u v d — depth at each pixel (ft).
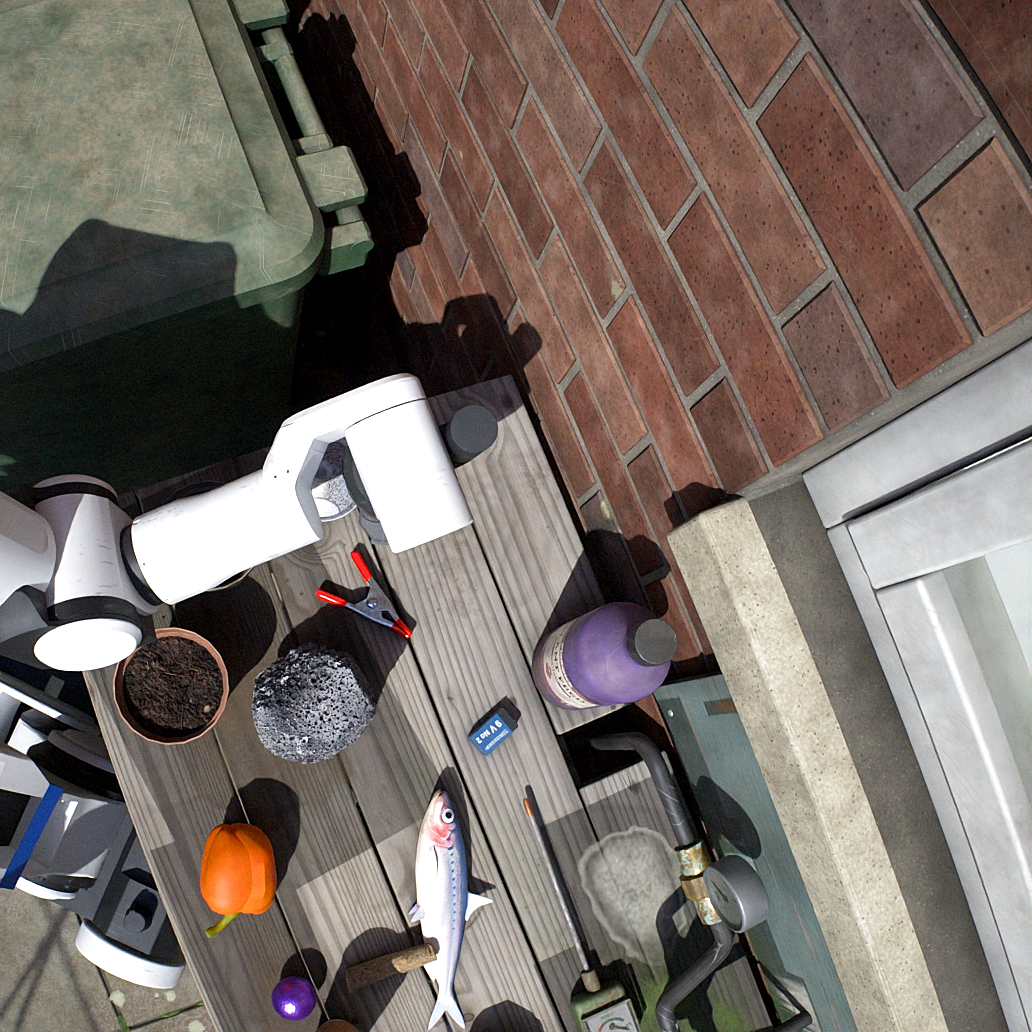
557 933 2.781
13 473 3.429
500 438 3.160
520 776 2.886
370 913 2.675
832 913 2.110
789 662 2.116
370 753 2.801
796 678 2.109
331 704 2.451
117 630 1.880
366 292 5.241
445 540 3.026
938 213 1.315
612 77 2.060
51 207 2.536
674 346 2.256
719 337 2.043
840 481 2.098
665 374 2.352
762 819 2.480
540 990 2.722
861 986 2.064
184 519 2.001
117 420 3.408
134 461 3.954
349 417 1.996
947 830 2.071
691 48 1.740
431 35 3.003
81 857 3.048
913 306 1.443
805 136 1.534
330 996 2.582
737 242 1.874
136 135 2.658
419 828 2.775
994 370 1.539
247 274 2.696
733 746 2.519
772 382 1.910
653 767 2.666
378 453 2.010
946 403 1.686
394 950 2.661
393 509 2.025
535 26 2.307
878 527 1.958
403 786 2.798
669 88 1.868
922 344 1.454
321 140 2.996
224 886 2.379
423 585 2.973
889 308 1.500
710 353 2.115
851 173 1.463
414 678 2.891
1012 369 1.497
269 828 2.675
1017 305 1.233
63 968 4.743
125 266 2.576
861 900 2.007
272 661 2.805
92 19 2.736
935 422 1.733
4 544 1.697
